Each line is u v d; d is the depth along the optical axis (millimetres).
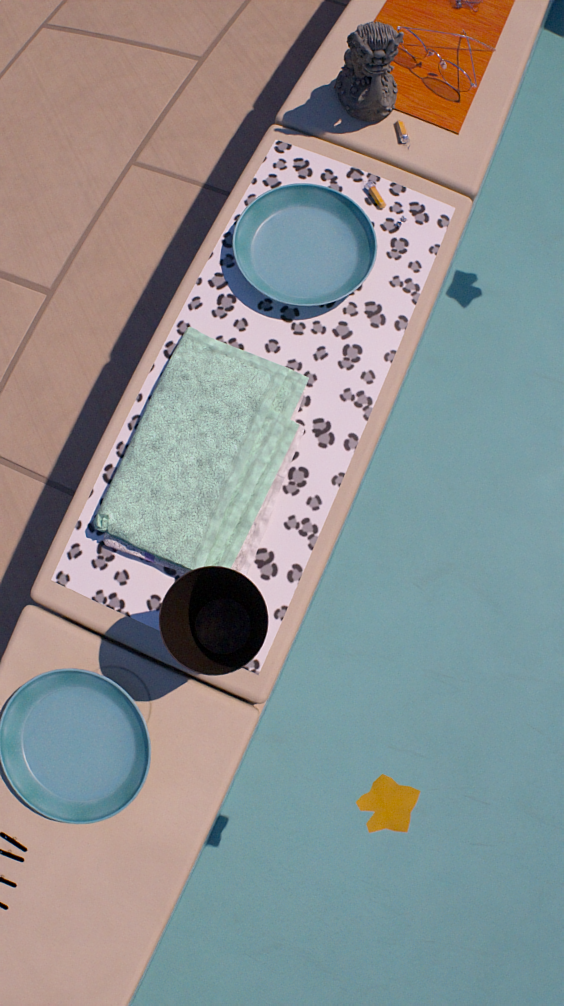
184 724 730
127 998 679
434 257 818
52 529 1280
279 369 775
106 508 732
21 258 1364
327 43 873
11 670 734
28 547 1274
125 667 738
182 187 1396
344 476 774
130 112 1428
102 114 1426
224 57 1461
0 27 1476
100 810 699
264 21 1484
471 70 869
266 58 1462
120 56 1457
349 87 824
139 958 686
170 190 1395
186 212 1386
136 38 1467
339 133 845
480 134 852
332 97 855
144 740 710
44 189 1391
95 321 1344
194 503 735
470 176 840
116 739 721
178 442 745
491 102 863
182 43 1465
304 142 842
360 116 836
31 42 1466
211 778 722
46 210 1383
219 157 1411
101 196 1390
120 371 1329
